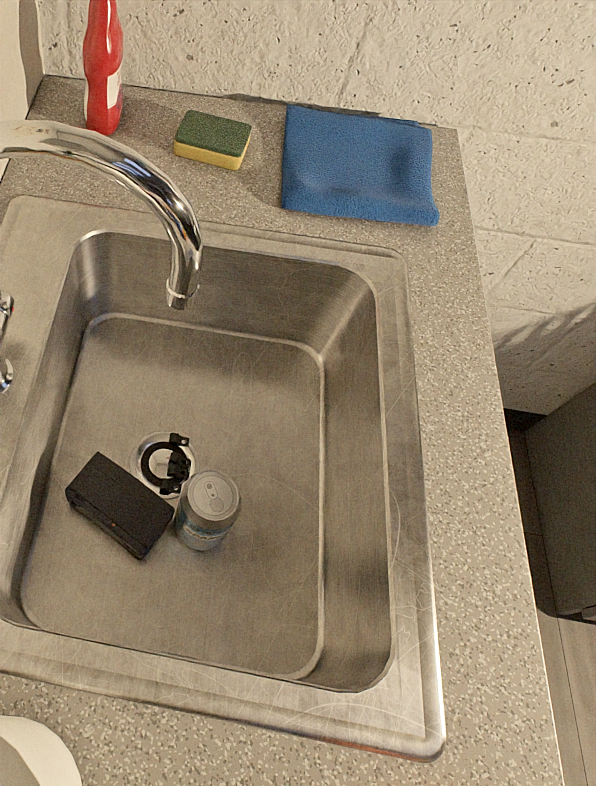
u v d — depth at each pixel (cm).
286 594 73.0
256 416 85.2
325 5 82.4
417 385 69.1
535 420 158.4
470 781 49.9
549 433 153.5
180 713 52.1
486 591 57.7
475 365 70.6
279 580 73.9
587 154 93.6
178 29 88.8
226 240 79.7
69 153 37.9
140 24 89.2
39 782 27.0
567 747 126.9
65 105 93.7
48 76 97.4
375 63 87.8
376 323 73.6
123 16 88.7
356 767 50.3
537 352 135.7
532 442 159.8
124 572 74.1
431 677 53.5
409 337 72.0
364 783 49.8
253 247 79.1
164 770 50.0
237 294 85.8
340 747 51.0
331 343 86.7
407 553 59.2
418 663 54.2
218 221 81.7
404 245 80.0
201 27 88.0
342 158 86.8
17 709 52.1
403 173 84.6
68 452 82.0
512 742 51.4
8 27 78.6
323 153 87.3
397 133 88.9
